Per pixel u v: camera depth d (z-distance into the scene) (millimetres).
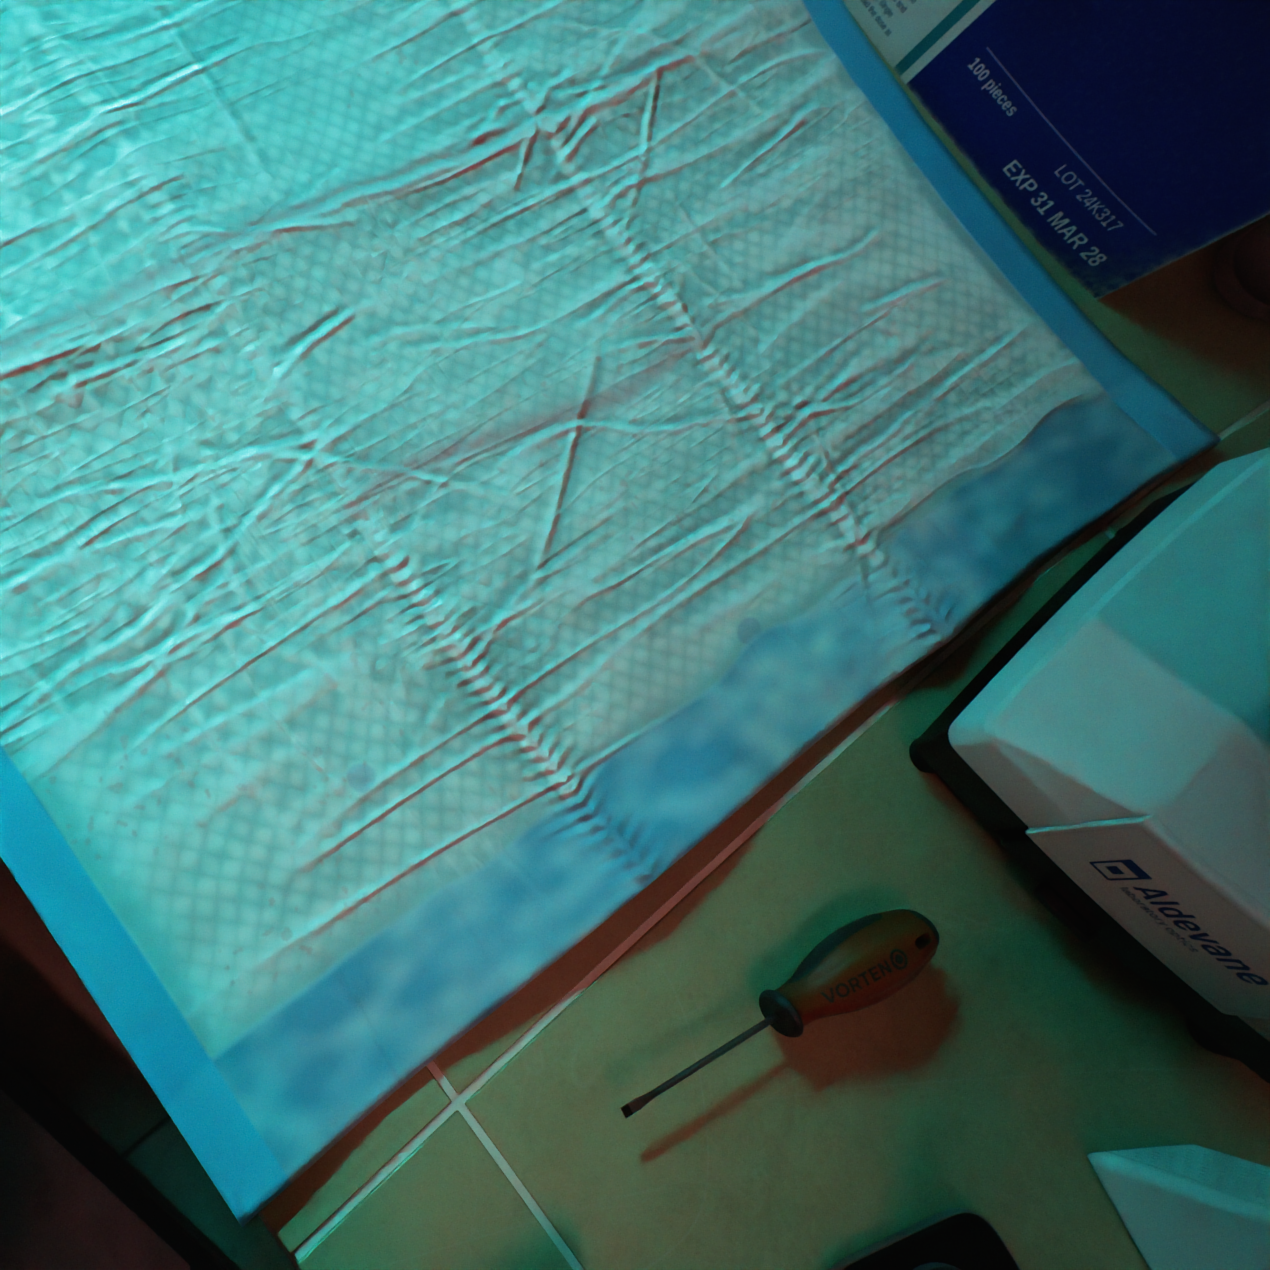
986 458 502
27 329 407
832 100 531
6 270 416
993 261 533
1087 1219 424
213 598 403
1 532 391
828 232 513
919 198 530
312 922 382
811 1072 414
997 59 522
